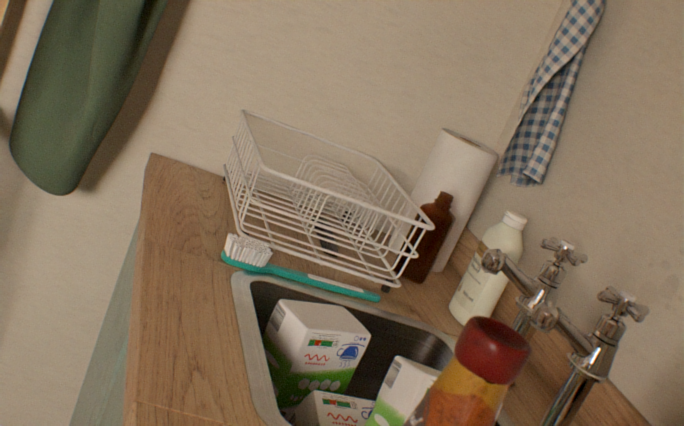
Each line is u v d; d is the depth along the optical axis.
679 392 0.857
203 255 0.996
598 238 1.096
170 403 0.654
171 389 0.675
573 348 0.828
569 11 1.211
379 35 1.358
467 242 1.420
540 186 1.285
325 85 1.373
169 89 1.322
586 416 0.967
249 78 1.342
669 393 0.871
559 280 0.961
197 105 1.342
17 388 1.470
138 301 0.811
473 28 1.385
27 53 1.251
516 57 1.421
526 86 1.312
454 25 1.377
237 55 1.324
